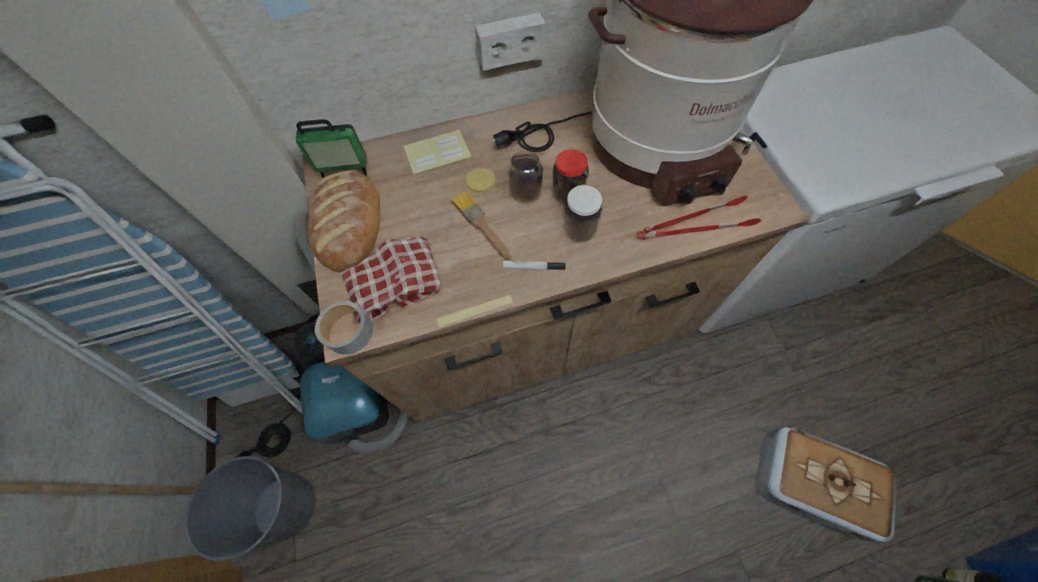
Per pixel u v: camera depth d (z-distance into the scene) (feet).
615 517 4.860
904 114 3.769
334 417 4.726
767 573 4.603
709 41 2.278
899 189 3.423
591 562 4.669
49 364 3.606
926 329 5.819
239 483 4.605
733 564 4.644
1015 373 5.534
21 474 3.174
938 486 4.958
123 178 3.305
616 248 3.151
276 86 3.068
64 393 3.660
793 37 4.181
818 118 3.761
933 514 4.832
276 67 2.959
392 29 2.980
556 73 3.699
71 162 3.081
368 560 4.705
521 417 5.368
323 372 4.915
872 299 6.029
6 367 3.280
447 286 3.028
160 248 3.513
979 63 4.056
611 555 4.696
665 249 3.141
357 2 2.773
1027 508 4.846
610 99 2.954
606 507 4.907
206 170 3.244
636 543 4.744
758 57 2.414
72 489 3.242
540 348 4.110
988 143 3.605
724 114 2.739
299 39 2.853
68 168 3.111
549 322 3.593
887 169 3.493
